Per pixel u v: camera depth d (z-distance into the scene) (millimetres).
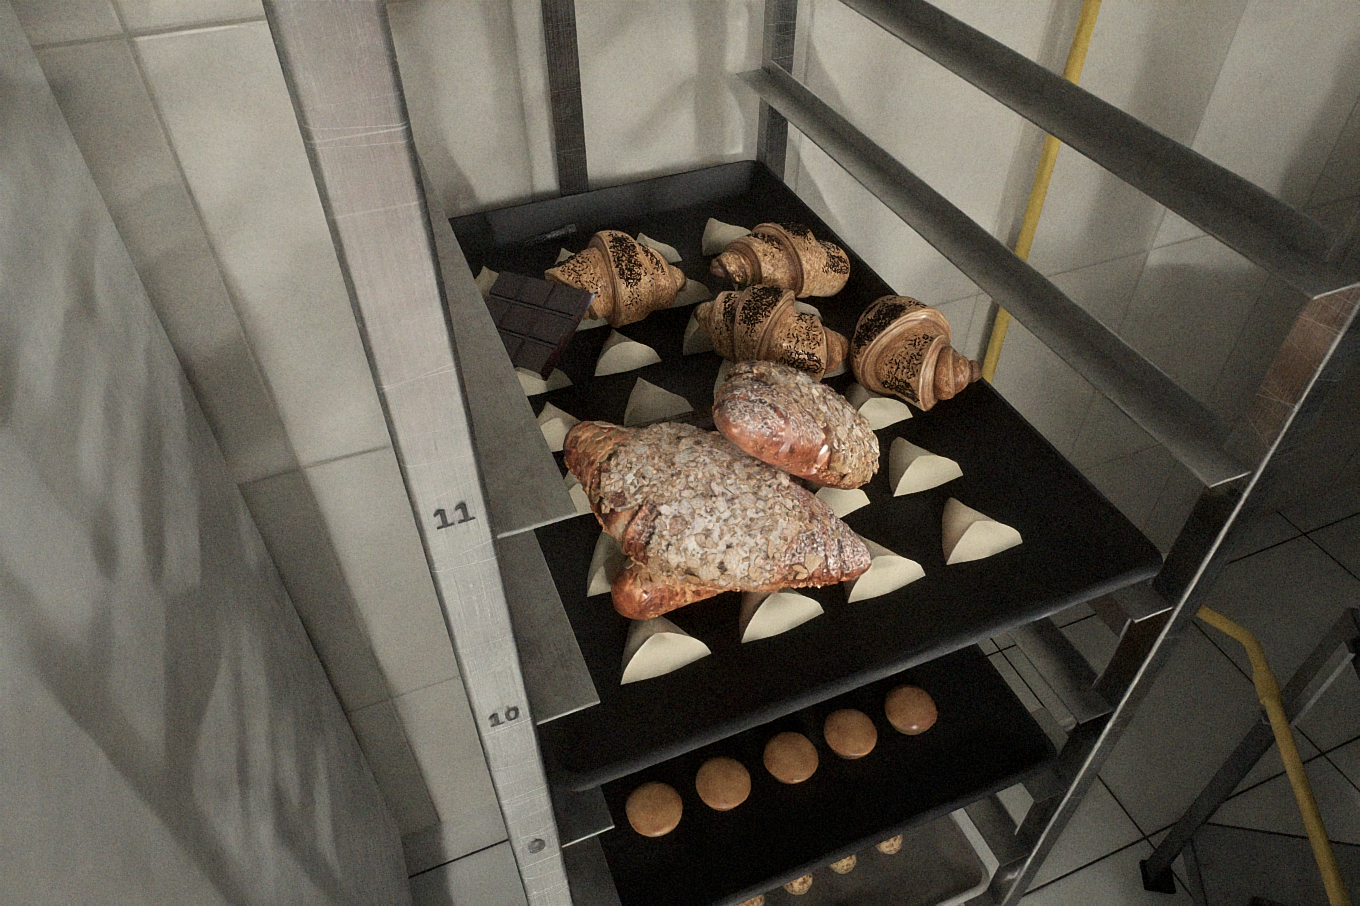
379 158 223
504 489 344
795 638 591
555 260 917
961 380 702
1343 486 2421
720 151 1078
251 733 816
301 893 834
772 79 933
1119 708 690
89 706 493
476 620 346
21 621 443
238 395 1043
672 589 568
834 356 734
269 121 873
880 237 1257
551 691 425
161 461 772
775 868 730
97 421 637
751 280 814
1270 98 1373
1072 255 1430
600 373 779
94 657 518
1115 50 1204
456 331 416
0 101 622
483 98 935
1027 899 1678
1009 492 683
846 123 826
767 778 787
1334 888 1101
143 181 865
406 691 1494
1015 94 599
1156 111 1302
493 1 880
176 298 947
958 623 599
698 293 855
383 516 1239
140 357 798
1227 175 489
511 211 929
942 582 623
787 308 736
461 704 1573
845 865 962
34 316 573
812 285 807
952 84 1141
